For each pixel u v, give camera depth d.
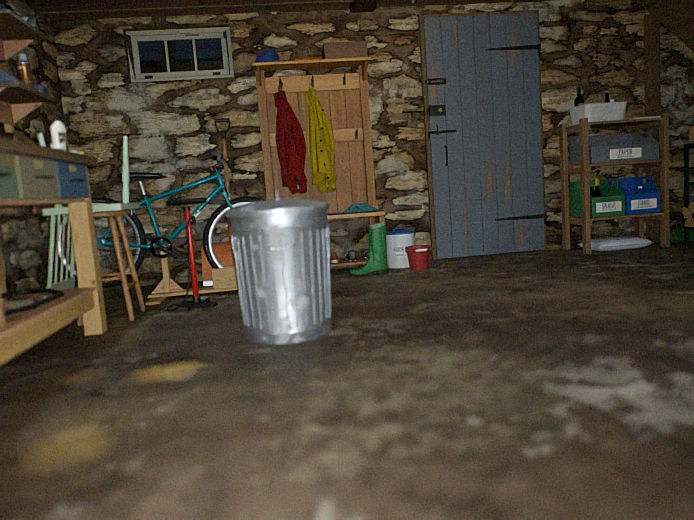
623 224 5.118
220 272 3.973
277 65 4.417
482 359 2.113
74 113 4.504
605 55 4.931
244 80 4.613
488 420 1.574
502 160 4.880
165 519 1.199
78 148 4.519
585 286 3.325
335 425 1.616
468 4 4.755
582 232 4.666
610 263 4.083
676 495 1.150
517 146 4.882
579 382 1.809
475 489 1.227
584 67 4.926
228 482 1.336
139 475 1.403
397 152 4.811
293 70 4.643
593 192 4.965
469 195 4.880
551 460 1.328
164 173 4.620
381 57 4.707
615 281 3.408
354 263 4.441
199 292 3.966
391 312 3.015
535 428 1.502
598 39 4.911
